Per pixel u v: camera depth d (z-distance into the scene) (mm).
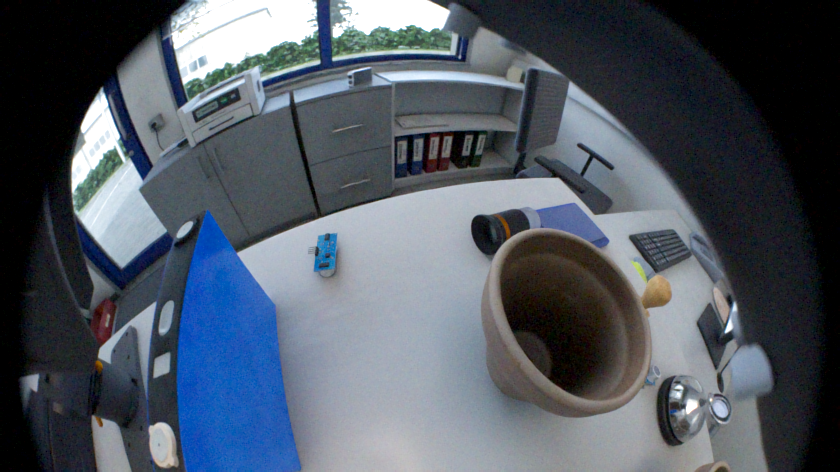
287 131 866
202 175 787
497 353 124
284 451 151
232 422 103
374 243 254
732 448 590
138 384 161
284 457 147
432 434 188
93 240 651
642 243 538
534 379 107
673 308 485
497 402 201
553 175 855
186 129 530
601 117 878
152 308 208
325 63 856
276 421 156
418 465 179
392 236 259
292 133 890
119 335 187
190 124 525
